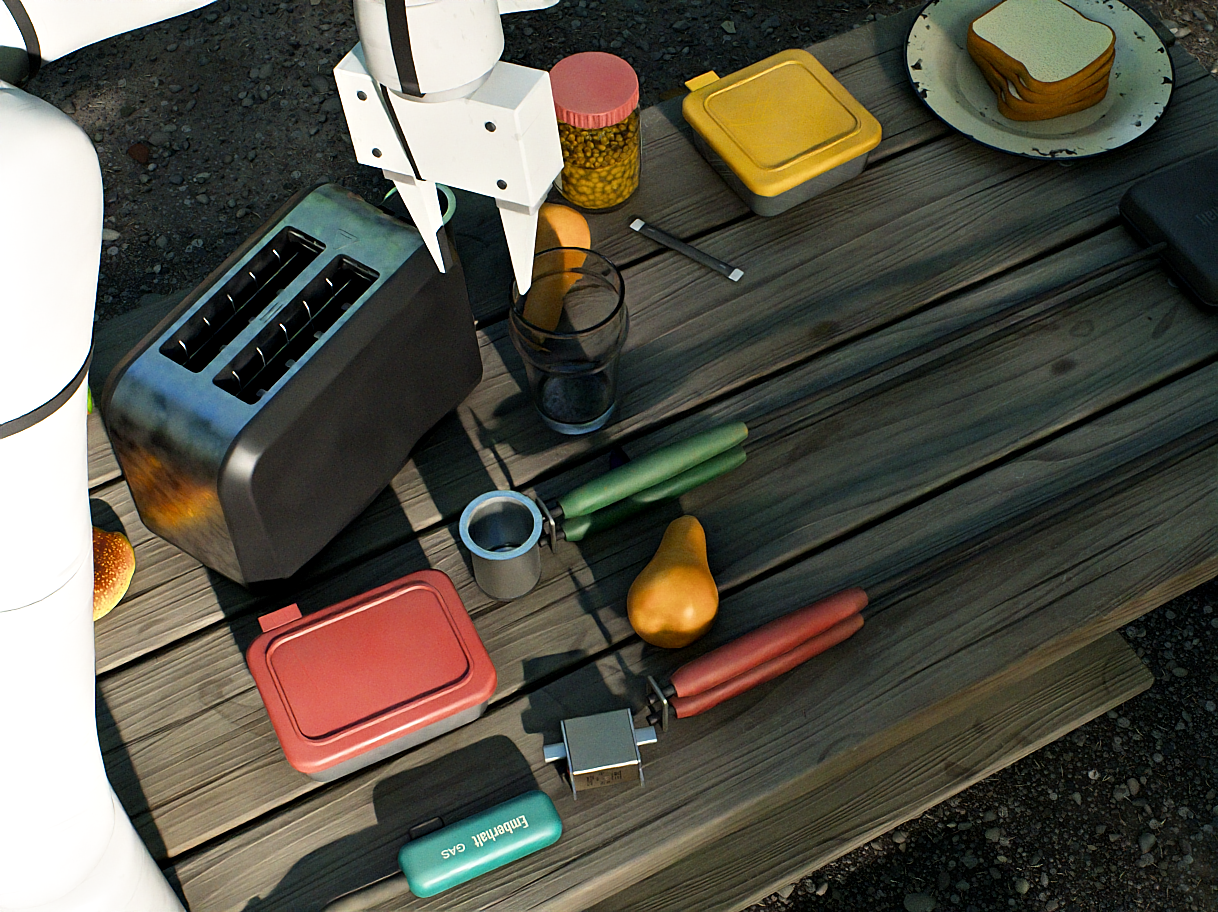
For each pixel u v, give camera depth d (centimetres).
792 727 133.0
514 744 131.6
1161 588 140.7
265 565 132.5
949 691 134.9
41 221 63.8
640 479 138.0
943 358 150.0
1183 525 143.6
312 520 134.0
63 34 71.6
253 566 132.4
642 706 133.5
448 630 130.4
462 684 127.9
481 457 145.2
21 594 77.9
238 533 128.9
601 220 159.3
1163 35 174.6
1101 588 140.2
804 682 135.0
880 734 133.0
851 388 150.0
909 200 161.6
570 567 139.8
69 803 91.8
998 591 139.8
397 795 129.1
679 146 164.5
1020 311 150.1
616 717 129.7
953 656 136.6
